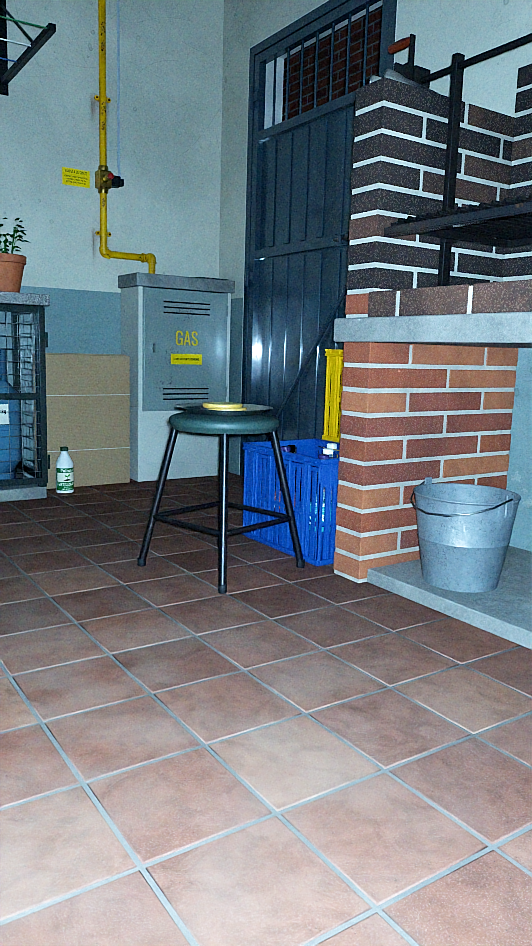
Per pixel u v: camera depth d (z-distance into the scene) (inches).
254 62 133.98
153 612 69.70
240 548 93.13
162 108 137.45
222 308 141.21
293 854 36.66
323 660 59.90
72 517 107.63
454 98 75.73
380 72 107.17
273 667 58.31
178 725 48.91
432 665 59.52
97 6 128.12
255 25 132.67
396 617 70.19
